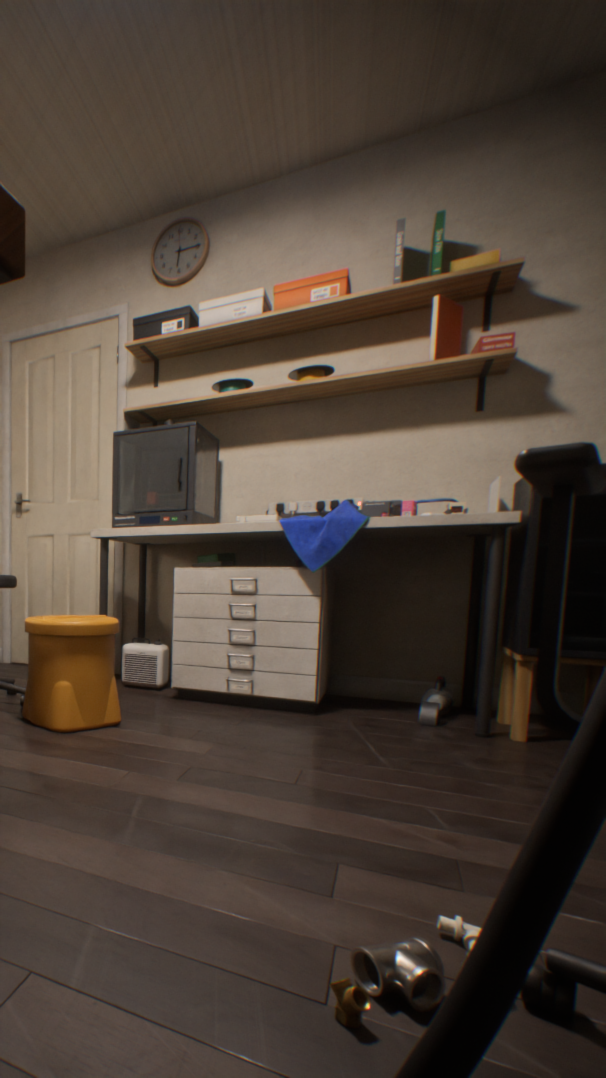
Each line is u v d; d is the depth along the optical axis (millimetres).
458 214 2393
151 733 2041
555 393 2286
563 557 618
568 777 82
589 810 80
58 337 3368
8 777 1574
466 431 2438
